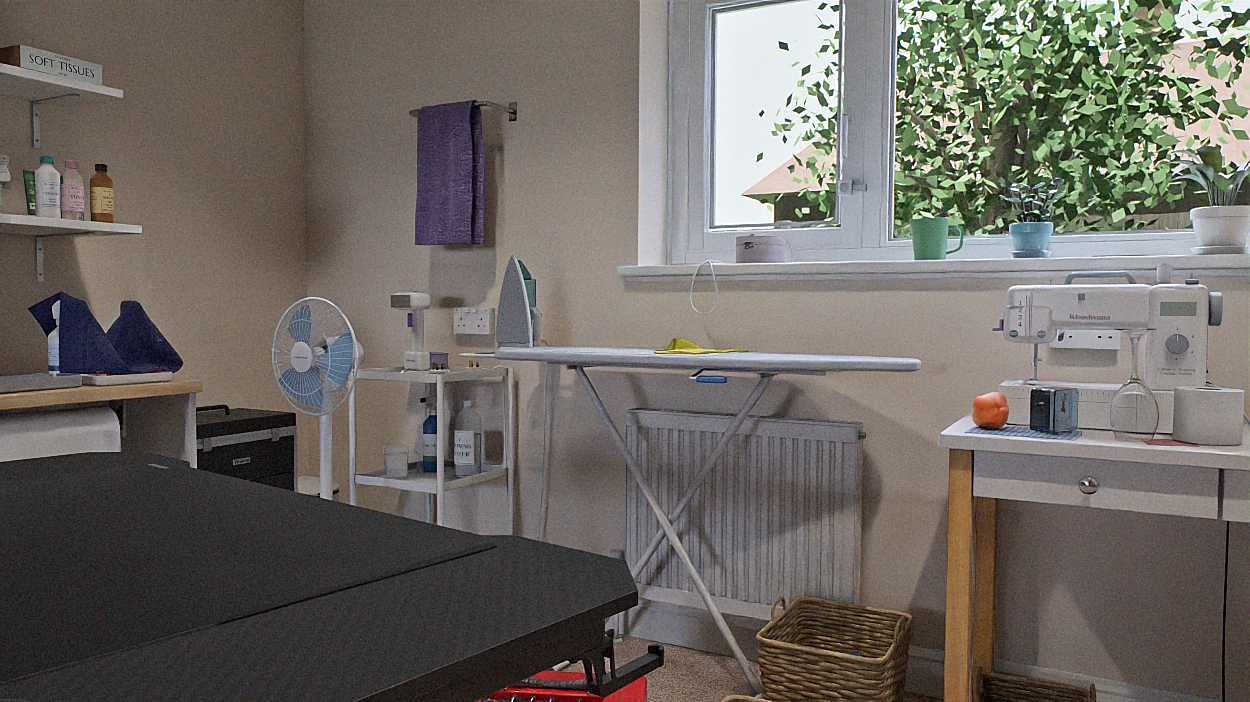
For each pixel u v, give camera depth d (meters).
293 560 0.893
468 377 2.726
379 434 3.227
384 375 2.690
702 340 2.617
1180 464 1.602
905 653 2.196
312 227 3.344
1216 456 1.576
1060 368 2.176
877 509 2.397
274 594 0.787
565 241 2.825
